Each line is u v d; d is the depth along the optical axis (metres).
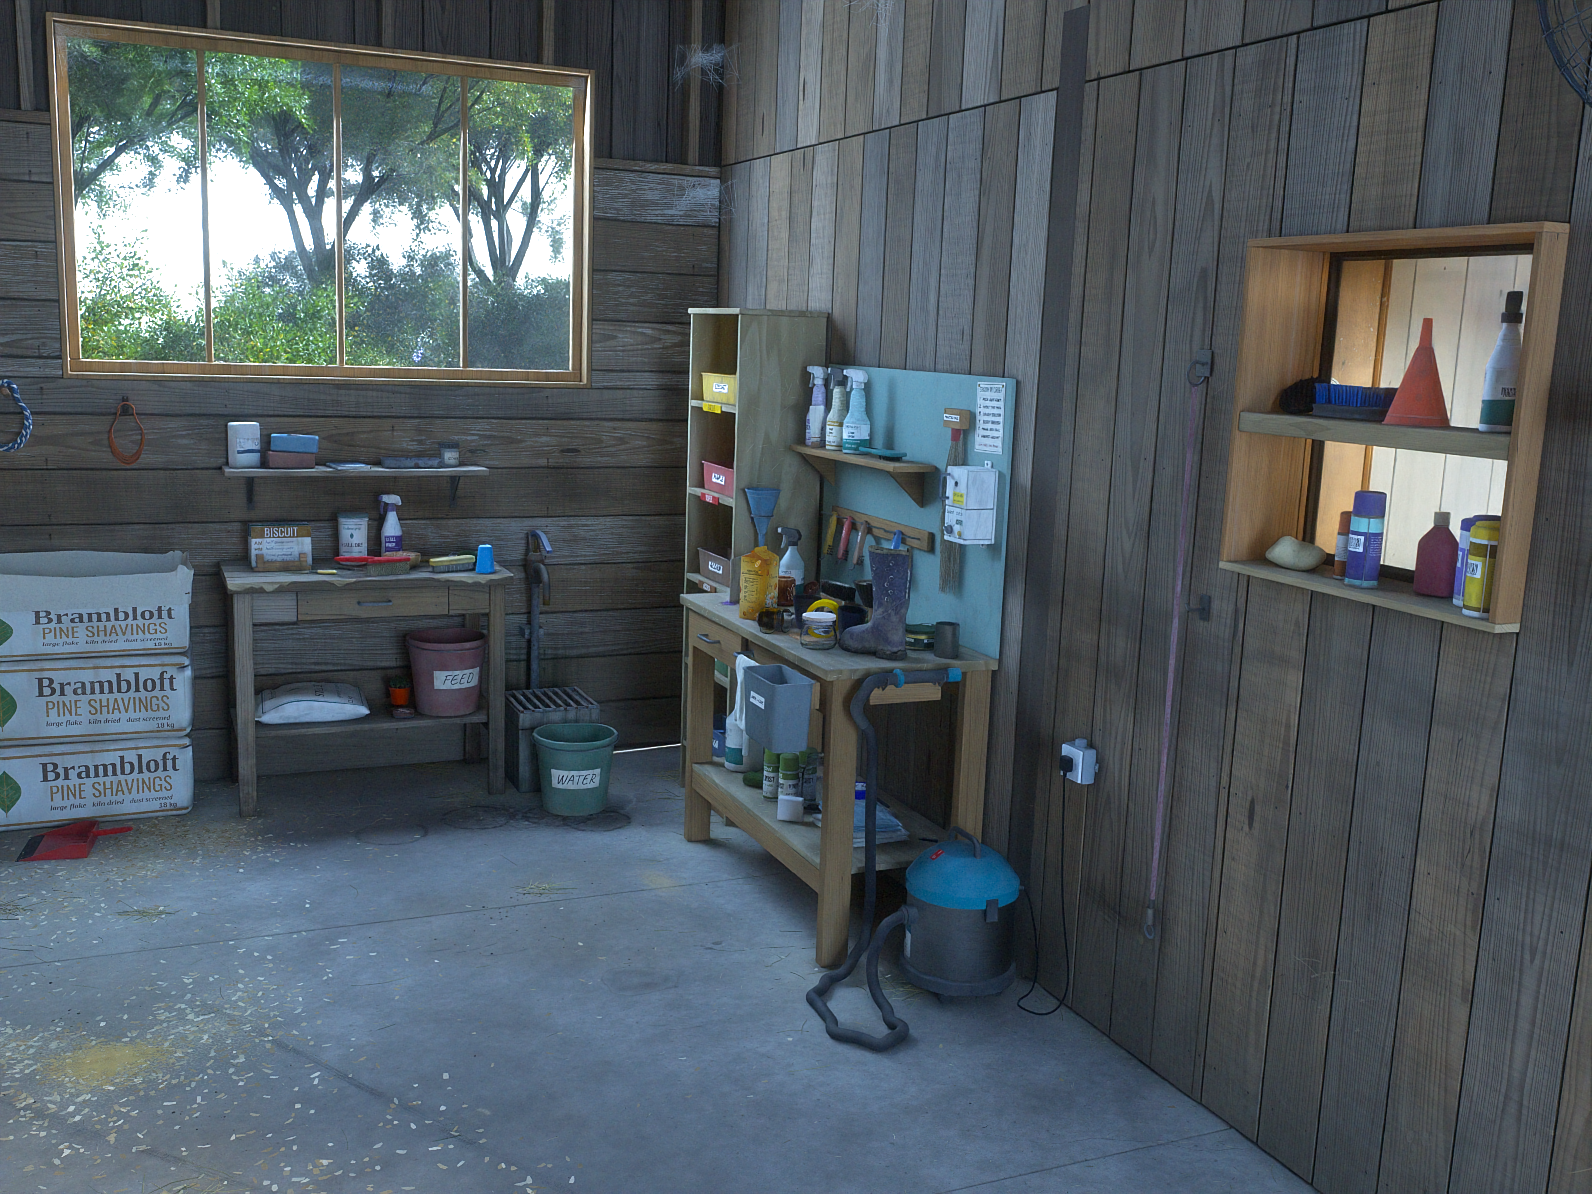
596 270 6.048
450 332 30.776
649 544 6.322
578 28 5.941
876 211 4.911
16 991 3.952
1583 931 2.607
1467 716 2.808
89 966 4.118
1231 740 3.417
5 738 5.069
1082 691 3.946
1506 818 2.736
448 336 31.104
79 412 5.371
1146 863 3.724
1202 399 3.464
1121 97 3.697
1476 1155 2.828
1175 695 3.595
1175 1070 3.649
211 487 5.590
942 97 4.493
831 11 5.161
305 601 5.334
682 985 4.135
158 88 17.319
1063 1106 3.556
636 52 6.050
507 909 4.619
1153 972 3.715
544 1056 3.706
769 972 4.239
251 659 5.292
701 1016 3.953
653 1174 3.208
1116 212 3.733
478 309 30.898
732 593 5.058
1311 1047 3.218
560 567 6.185
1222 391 3.399
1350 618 3.068
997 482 4.255
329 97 25.611
